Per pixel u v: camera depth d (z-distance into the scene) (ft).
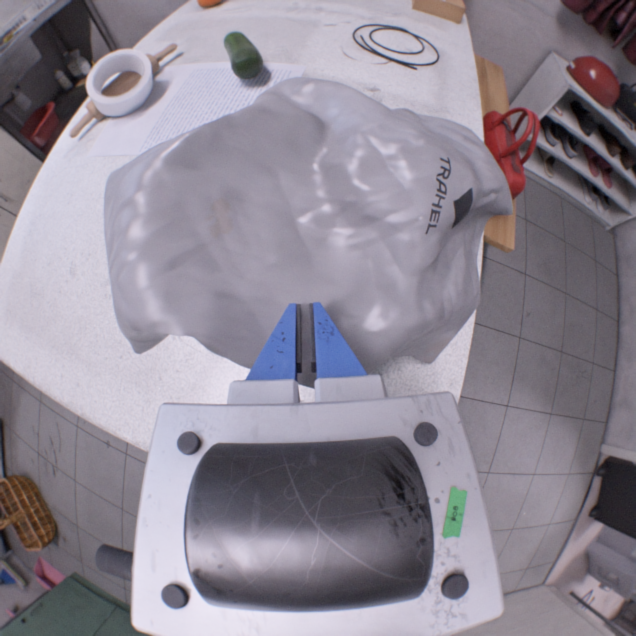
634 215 2.989
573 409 3.331
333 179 0.453
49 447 2.900
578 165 3.013
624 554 2.071
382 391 0.294
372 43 1.098
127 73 0.875
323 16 1.133
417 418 0.219
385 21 1.152
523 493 3.139
